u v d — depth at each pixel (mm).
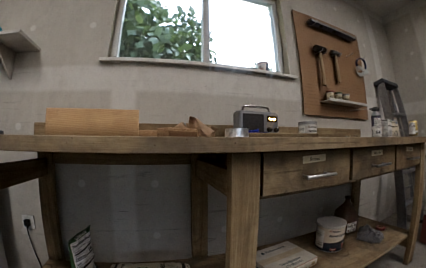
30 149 359
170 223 1071
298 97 1343
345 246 970
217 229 1140
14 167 579
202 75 1165
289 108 1315
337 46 1482
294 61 1355
